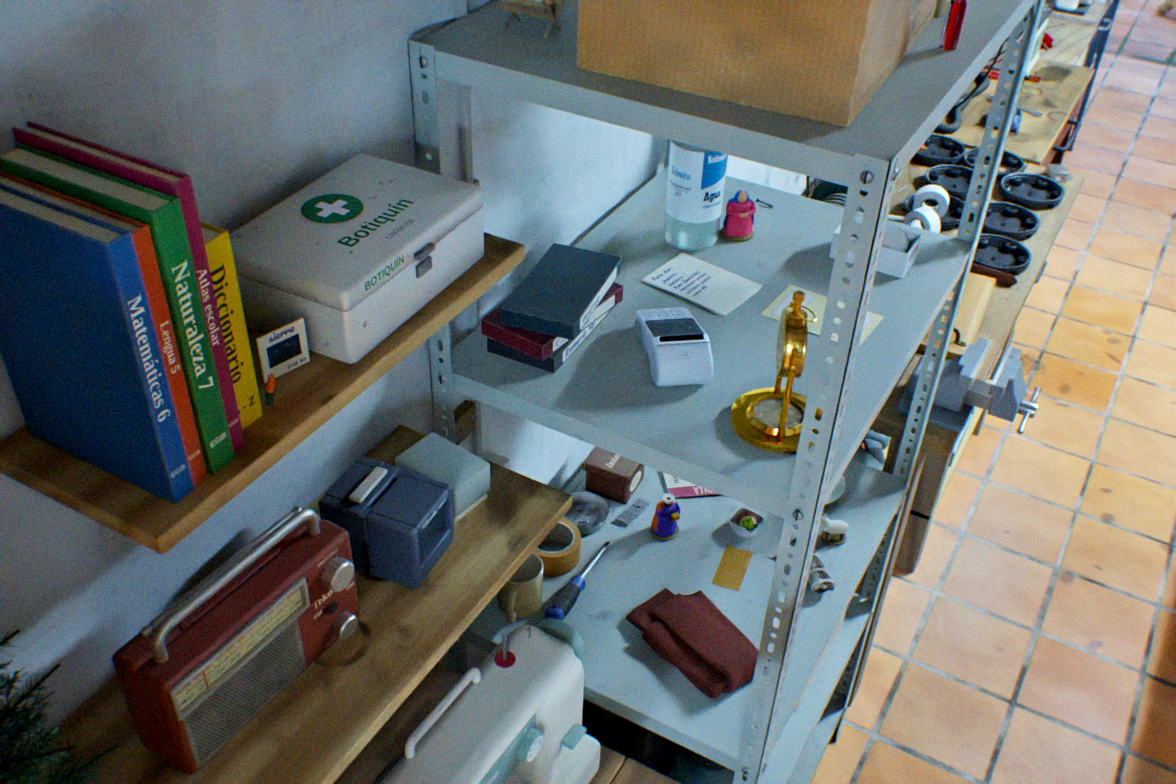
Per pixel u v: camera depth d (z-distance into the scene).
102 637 1.178
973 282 2.560
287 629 1.156
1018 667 2.823
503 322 1.532
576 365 1.548
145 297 0.819
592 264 1.615
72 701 1.170
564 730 1.548
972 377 2.093
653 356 1.500
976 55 1.288
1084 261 4.409
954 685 2.773
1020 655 2.854
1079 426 3.593
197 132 1.062
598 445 1.461
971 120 3.305
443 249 1.158
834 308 1.169
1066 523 3.239
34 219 0.799
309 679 1.214
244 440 0.979
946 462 2.819
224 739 1.132
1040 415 3.632
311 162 1.217
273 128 1.150
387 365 1.100
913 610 2.962
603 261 1.623
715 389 1.515
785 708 1.743
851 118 1.123
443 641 1.260
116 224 0.812
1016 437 3.540
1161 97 5.722
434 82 1.273
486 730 1.413
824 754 2.607
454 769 1.368
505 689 1.463
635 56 1.183
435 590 1.319
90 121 0.954
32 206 0.819
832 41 1.084
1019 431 2.091
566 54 1.253
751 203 1.805
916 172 3.028
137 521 0.906
